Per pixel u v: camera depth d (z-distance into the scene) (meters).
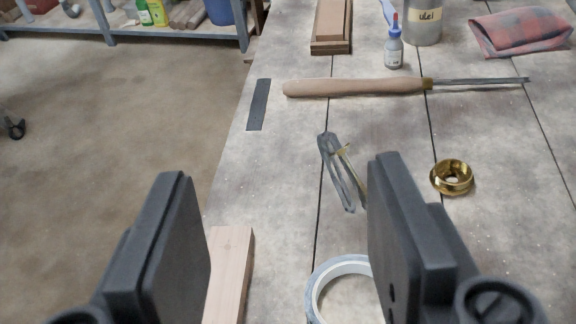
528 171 0.566
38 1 3.028
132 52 2.778
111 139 2.159
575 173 0.553
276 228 0.549
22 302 1.544
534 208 0.523
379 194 0.089
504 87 0.694
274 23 0.941
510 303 0.064
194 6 2.733
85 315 0.068
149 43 2.838
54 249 1.702
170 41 2.821
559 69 0.711
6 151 2.195
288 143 0.660
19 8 3.258
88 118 2.313
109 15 2.945
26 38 3.139
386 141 0.638
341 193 0.567
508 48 0.760
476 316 0.063
